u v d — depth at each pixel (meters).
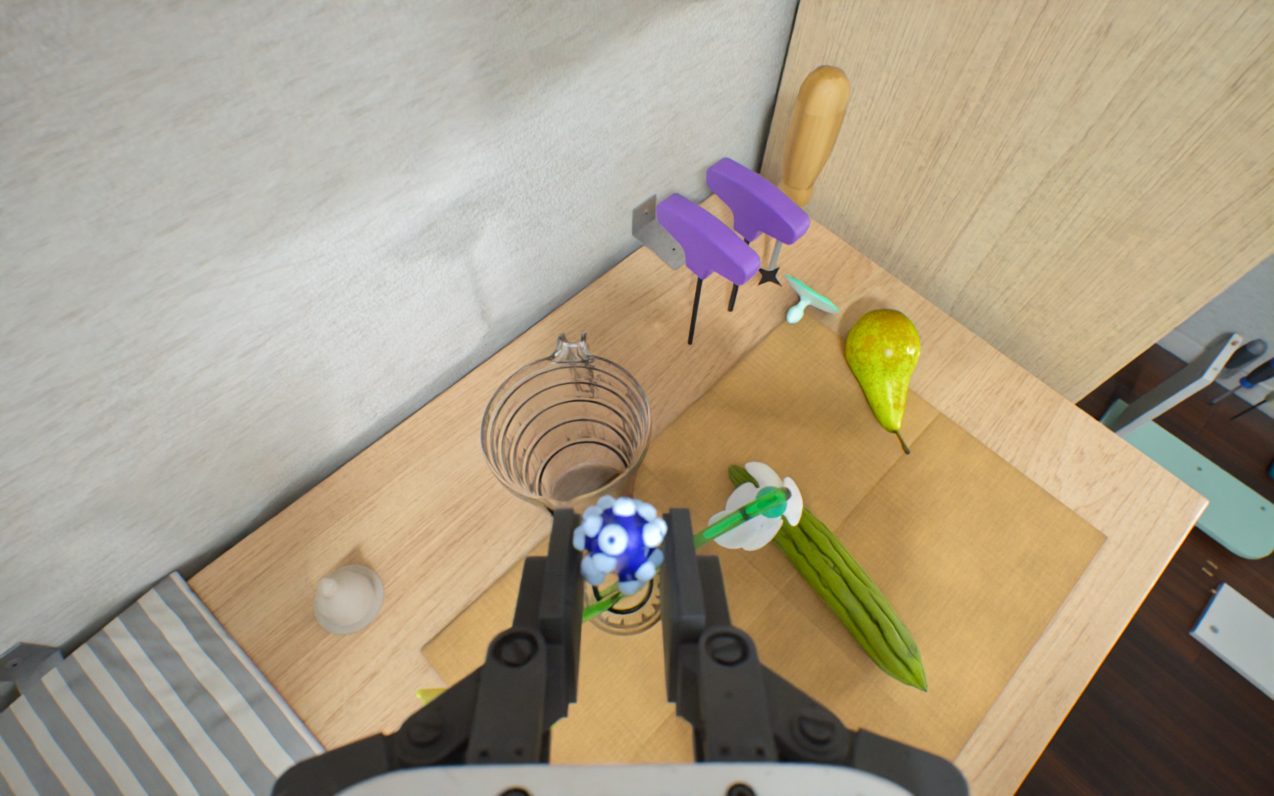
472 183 0.449
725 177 0.456
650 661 0.458
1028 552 0.495
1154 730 1.209
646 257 0.632
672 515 0.171
